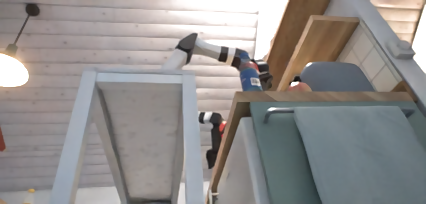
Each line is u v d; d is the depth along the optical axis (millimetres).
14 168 2794
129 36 2492
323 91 952
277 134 771
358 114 774
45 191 2924
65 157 590
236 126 934
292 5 1428
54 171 2872
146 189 1439
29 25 2337
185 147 648
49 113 2640
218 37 2610
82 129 636
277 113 816
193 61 2660
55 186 551
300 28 1552
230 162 981
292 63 1365
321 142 695
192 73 798
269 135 765
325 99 875
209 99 2838
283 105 838
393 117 786
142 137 1037
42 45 2410
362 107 793
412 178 661
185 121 692
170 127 1003
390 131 755
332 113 764
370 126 743
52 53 2446
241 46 2674
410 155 714
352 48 1244
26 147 2731
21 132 2669
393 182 650
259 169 740
